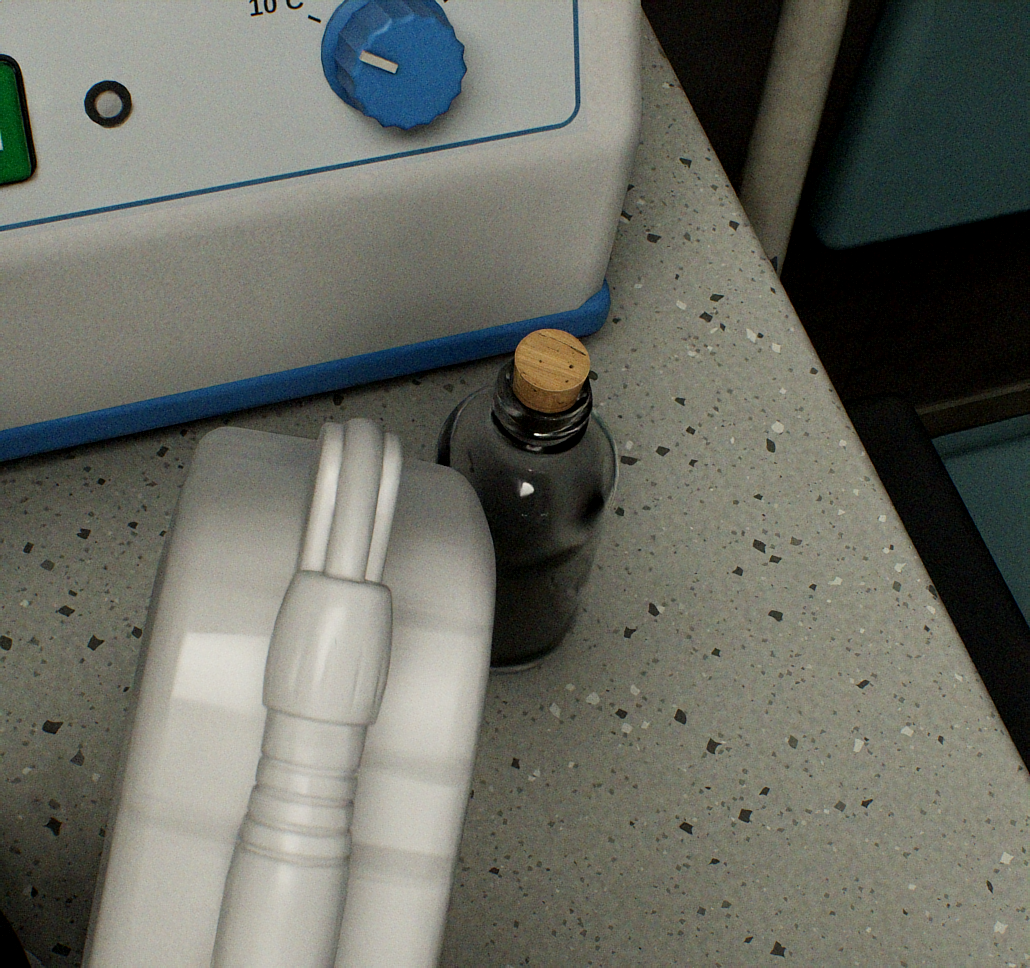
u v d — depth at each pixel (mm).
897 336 1441
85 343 464
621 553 517
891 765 495
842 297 1372
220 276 461
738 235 576
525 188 472
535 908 465
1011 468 975
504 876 468
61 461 510
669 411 541
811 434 543
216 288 464
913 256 1359
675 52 1102
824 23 750
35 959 441
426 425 529
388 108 426
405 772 213
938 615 519
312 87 437
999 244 1384
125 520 504
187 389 492
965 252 1378
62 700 477
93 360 470
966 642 687
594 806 480
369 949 213
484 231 480
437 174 458
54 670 480
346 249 468
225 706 210
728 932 468
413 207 464
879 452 723
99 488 507
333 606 194
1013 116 818
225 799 211
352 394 531
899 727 501
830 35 755
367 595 196
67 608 489
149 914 210
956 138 817
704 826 481
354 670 195
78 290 448
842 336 1415
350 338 498
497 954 458
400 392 534
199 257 453
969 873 483
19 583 491
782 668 505
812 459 539
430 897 214
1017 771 499
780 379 552
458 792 214
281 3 426
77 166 427
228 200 443
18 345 457
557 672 497
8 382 466
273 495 225
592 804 480
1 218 427
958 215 866
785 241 839
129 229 439
